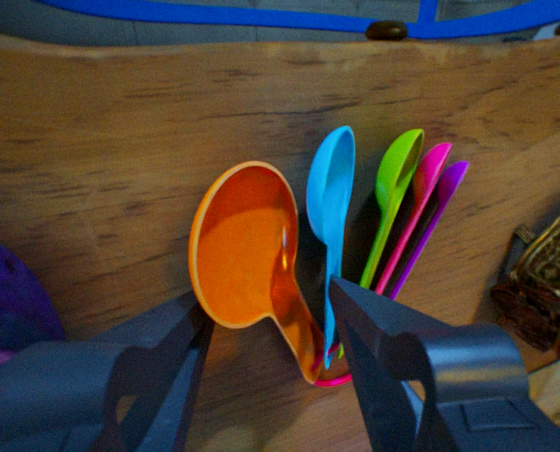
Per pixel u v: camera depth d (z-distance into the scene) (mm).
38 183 101
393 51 122
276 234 135
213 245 109
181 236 125
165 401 94
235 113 112
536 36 1069
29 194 101
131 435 87
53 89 92
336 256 144
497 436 54
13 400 56
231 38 857
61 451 53
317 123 124
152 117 104
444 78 134
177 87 103
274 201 129
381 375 102
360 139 133
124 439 87
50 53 89
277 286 134
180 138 110
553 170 184
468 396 61
